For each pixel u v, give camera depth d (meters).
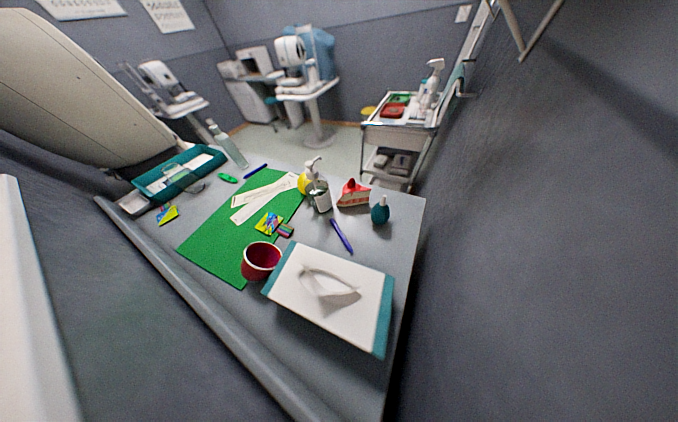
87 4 1.495
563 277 0.111
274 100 2.482
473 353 0.163
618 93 0.117
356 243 0.378
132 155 0.689
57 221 0.320
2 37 0.425
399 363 0.341
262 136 2.802
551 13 0.233
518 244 0.156
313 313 0.238
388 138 0.845
